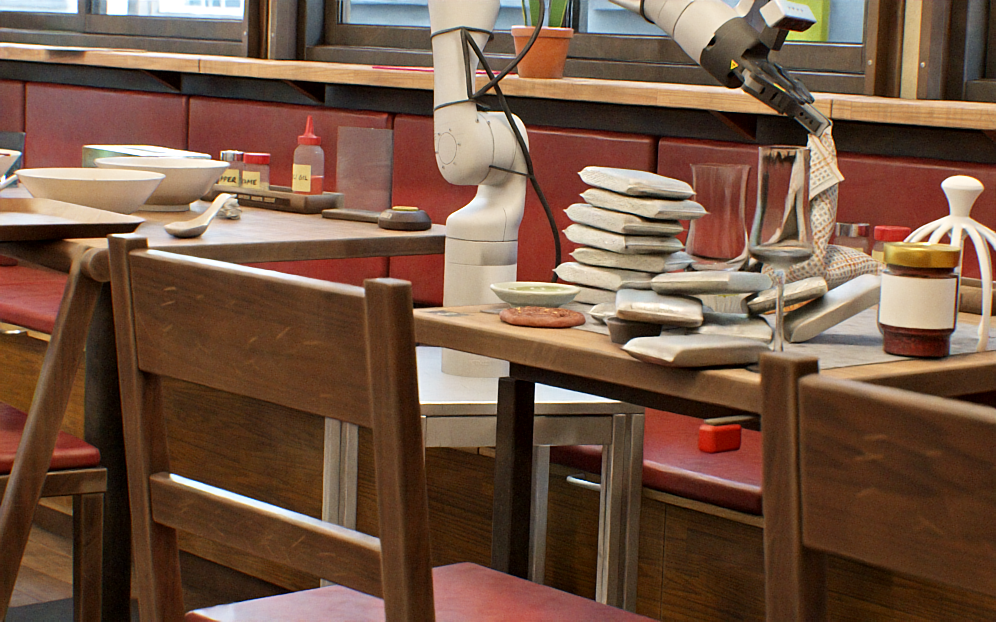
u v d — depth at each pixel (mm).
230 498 1898
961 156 3078
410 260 3966
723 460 2973
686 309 2061
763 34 2565
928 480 1287
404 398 1693
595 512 3046
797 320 2163
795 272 2500
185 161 3494
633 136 3522
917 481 1294
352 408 1734
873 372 1993
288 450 3594
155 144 4589
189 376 1904
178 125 4519
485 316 2277
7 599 2131
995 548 1256
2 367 4312
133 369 1966
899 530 1312
